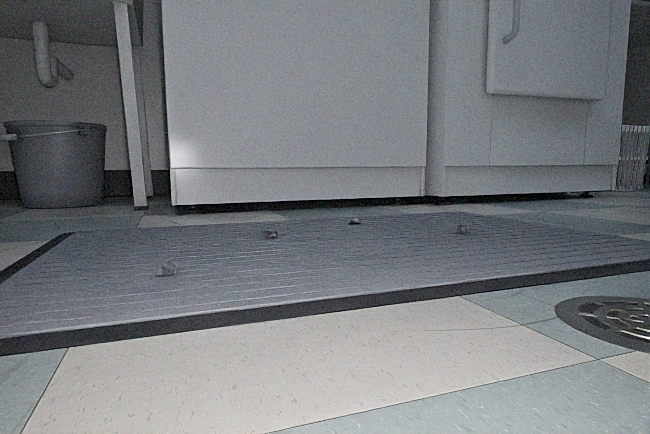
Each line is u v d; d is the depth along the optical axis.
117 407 0.207
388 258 0.503
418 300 0.362
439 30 1.160
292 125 1.054
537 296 0.374
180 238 0.651
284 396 0.215
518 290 0.392
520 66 1.179
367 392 0.219
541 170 1.307
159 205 1.261
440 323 0.312
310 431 0.187
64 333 0.291
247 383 0.228
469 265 0.464
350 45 1.082
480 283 0.406
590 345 0.273
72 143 1.176
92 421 0.195
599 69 1.279
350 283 0.399
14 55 1.467
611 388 0.221
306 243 0.600
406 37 1.132
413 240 0.621
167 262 0.428
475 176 1.226
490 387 0.223
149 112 1.631
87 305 0.339
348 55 1.083
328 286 0.389
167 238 0.650
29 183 1.166
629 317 0.319
